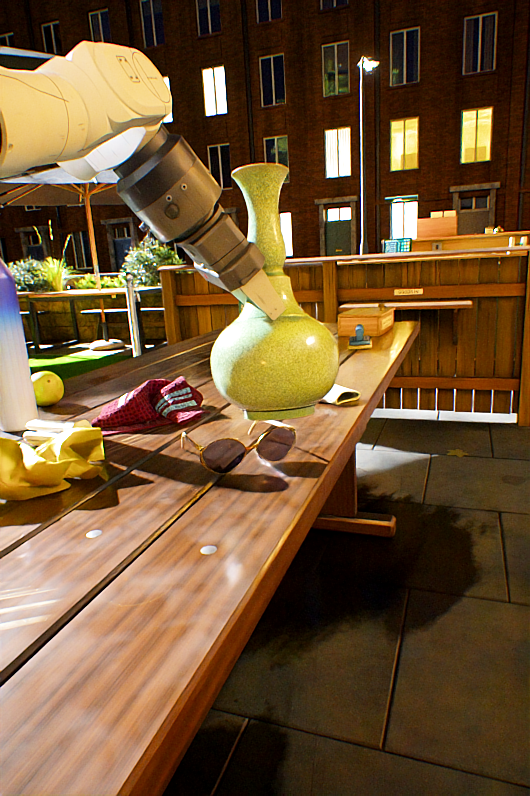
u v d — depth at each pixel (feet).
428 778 3.524
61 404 3.591
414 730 3.881
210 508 1.948
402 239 15.782
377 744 3.789
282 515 1.863
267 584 1.569
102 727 1.045
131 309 12.155
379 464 8.786
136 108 1.489
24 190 21.940
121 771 0.952
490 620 4.977
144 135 1.648
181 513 1.952
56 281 27.481
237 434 2.761
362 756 3.705
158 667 1.193
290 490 2.059
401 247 15.777
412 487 7.864
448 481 7.996
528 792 3.397
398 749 3.740
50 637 1.337
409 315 10.589
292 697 4.238
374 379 3.779
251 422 2.951
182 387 3.162
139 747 0.997
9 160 1.176
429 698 4.150
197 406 3.155
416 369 10.815
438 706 4.073
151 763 0.990
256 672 4.517
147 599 1.438
